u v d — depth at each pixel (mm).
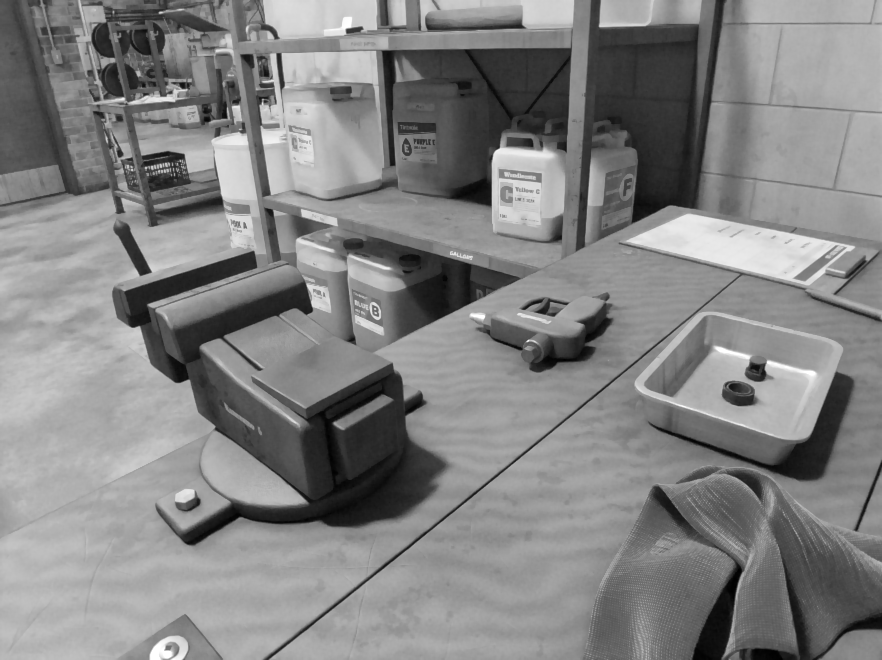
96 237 4276
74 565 408
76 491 1828
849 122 1497
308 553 414
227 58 4576
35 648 350
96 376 2468
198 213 4746
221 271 562
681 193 1816
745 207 1749
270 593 384
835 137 1530
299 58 2886
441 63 2319
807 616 341
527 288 820
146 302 517
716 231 1001
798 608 342
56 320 2993
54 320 2994
